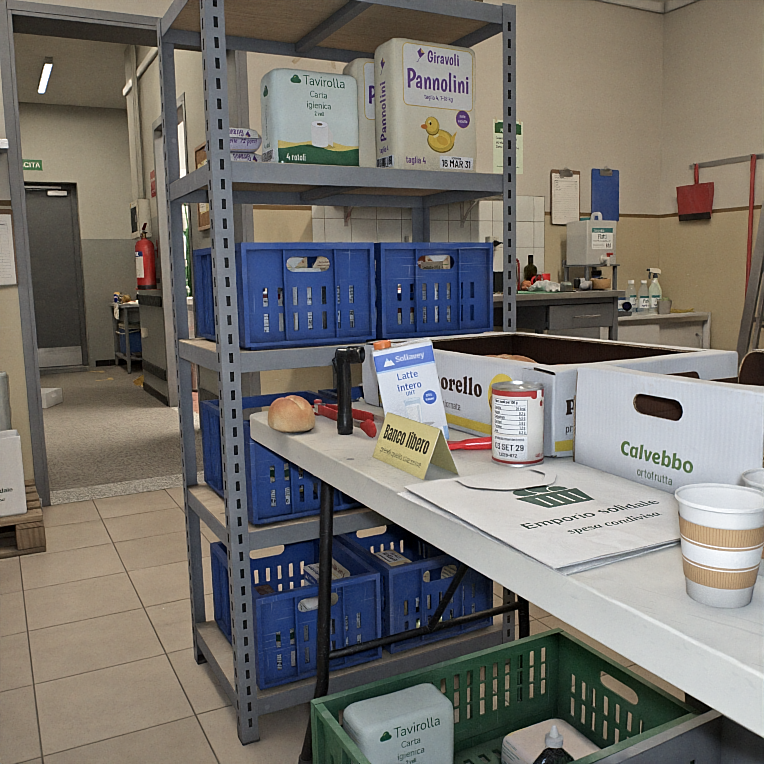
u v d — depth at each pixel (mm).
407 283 1728
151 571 2635
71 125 8566
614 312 3956
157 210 5812
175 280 1886
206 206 4497
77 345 9059
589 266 4375
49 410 5986
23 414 3342
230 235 1496
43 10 3187
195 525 1981
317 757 1418
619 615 613
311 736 1519
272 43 1926
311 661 1725
